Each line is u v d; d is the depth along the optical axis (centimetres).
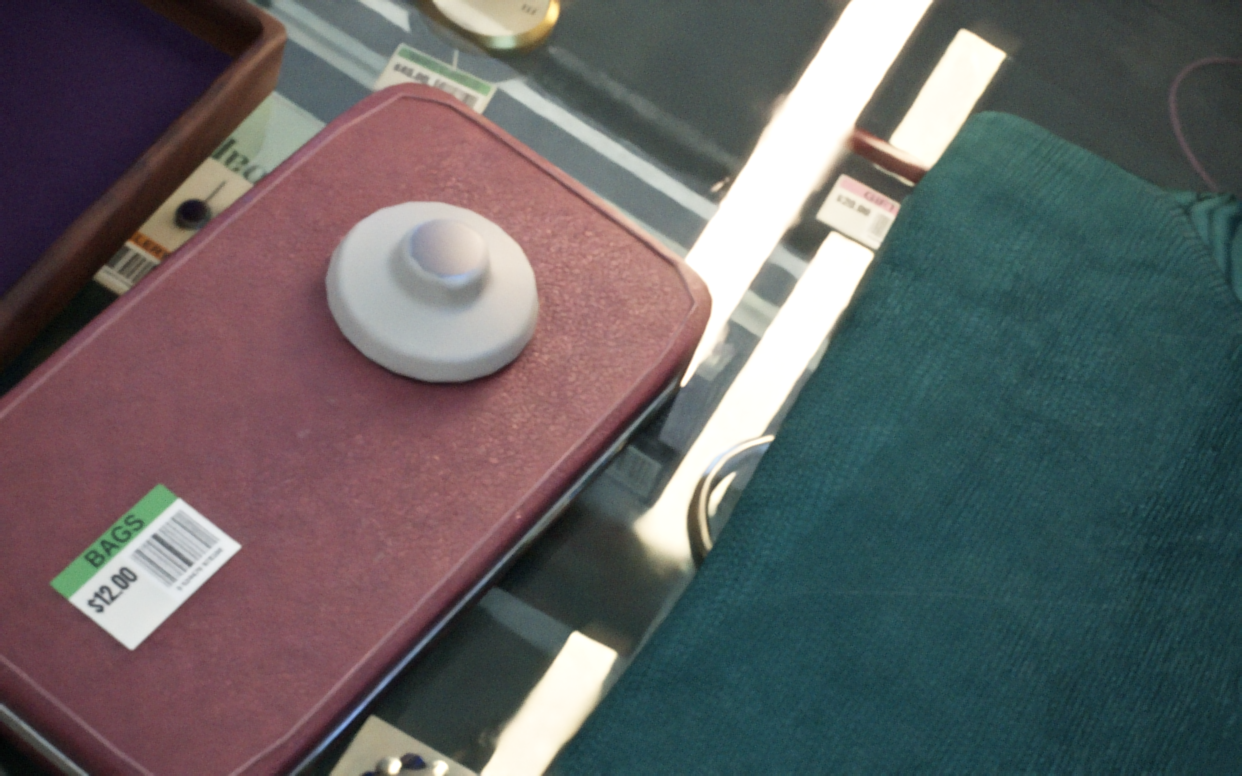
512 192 65.7
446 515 60.2
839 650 57.4
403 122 66.2
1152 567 62.1
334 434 60.7
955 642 58.4
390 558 59.2
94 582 57.1
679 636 57.4
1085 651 59.7
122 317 61.2
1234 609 62.3
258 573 58.3
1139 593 61.5
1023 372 64.8
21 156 65.0
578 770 55.0
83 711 55.5
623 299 64.6
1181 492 63.8
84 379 60.0
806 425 61.7
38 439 58.9
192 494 59.0
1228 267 70.2
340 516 59.5
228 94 65.8
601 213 66.0
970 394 63.7
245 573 58.2
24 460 58.5
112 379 60.2
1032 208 68.5
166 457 59.4
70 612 56.7
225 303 62.0
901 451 61.6
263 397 60.8
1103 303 67.0
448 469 60.9
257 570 58.3
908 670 57.5
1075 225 68.5
